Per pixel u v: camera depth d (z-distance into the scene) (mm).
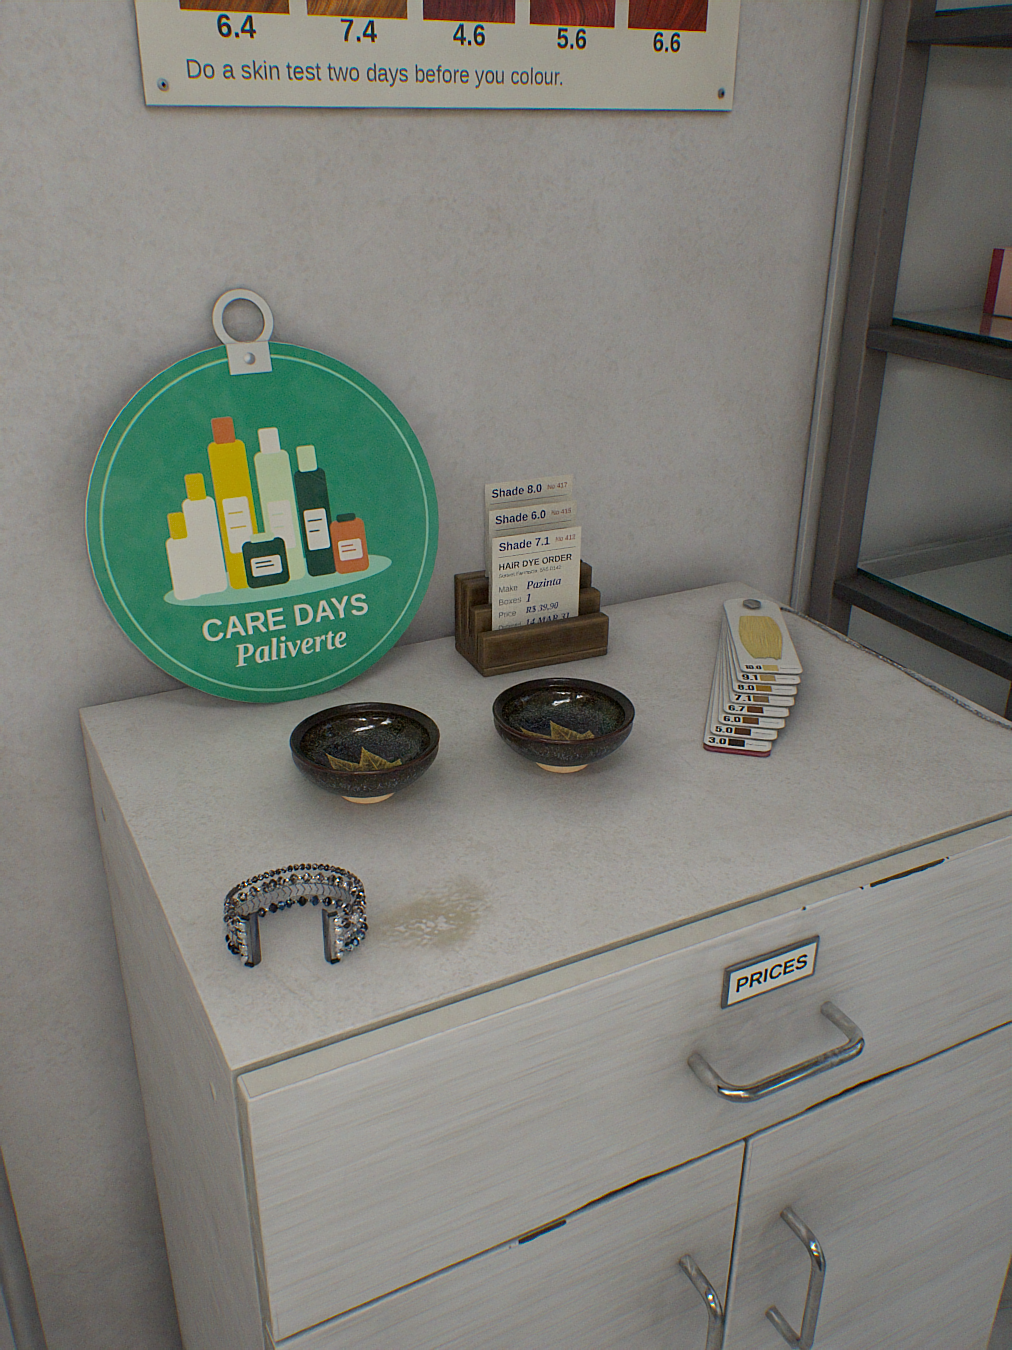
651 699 894
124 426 807
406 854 705
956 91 1034
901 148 984
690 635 1004
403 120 840
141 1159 1087
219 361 829
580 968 616
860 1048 677
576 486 1024
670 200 960
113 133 760
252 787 774
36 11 716
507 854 706
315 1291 601
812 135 998
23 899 934
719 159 967
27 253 763
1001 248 1043
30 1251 1069
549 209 916
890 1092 783
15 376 788
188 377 821
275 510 861
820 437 1114
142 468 816
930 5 944
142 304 807
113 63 745
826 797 767
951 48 1015
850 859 703
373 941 631
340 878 648
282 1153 555
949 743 834
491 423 963
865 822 740
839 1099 760
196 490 834
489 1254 655
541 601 935
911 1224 867
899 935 718
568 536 922
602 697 824
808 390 1101
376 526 896
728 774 793
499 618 925
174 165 783
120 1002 1012
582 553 1054
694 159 956
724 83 937
